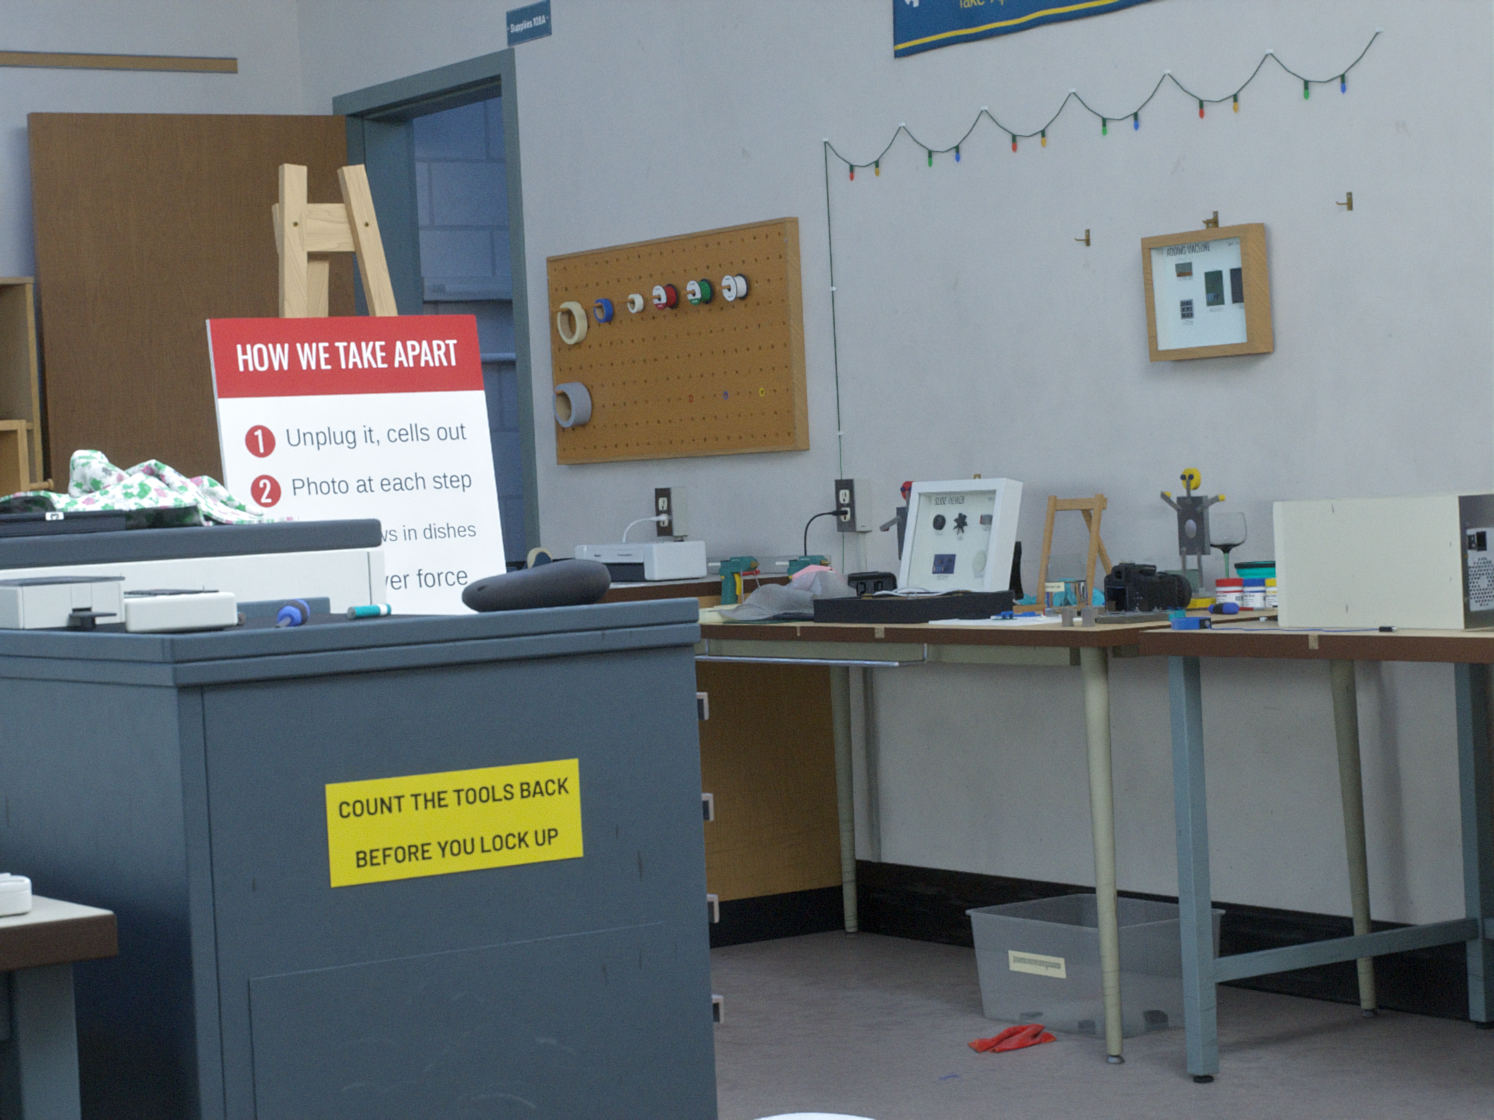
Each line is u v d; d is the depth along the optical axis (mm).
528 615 2331
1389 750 5937
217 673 2199
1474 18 5667
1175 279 6314
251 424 4564
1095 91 6515
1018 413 6775
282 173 4665
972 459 6912
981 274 6852
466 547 4722
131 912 2272
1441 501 4939
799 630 6162
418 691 2287
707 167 7692
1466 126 5697
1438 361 5783
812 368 7381
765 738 7259
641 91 7913
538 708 2340
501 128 9792
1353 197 5935
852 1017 6173
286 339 4613
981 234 6844
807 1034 6010
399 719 2278
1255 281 6096
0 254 8925
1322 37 5978
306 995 2236
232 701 2209
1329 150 5979
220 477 8962
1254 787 6242
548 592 2411
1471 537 4925
